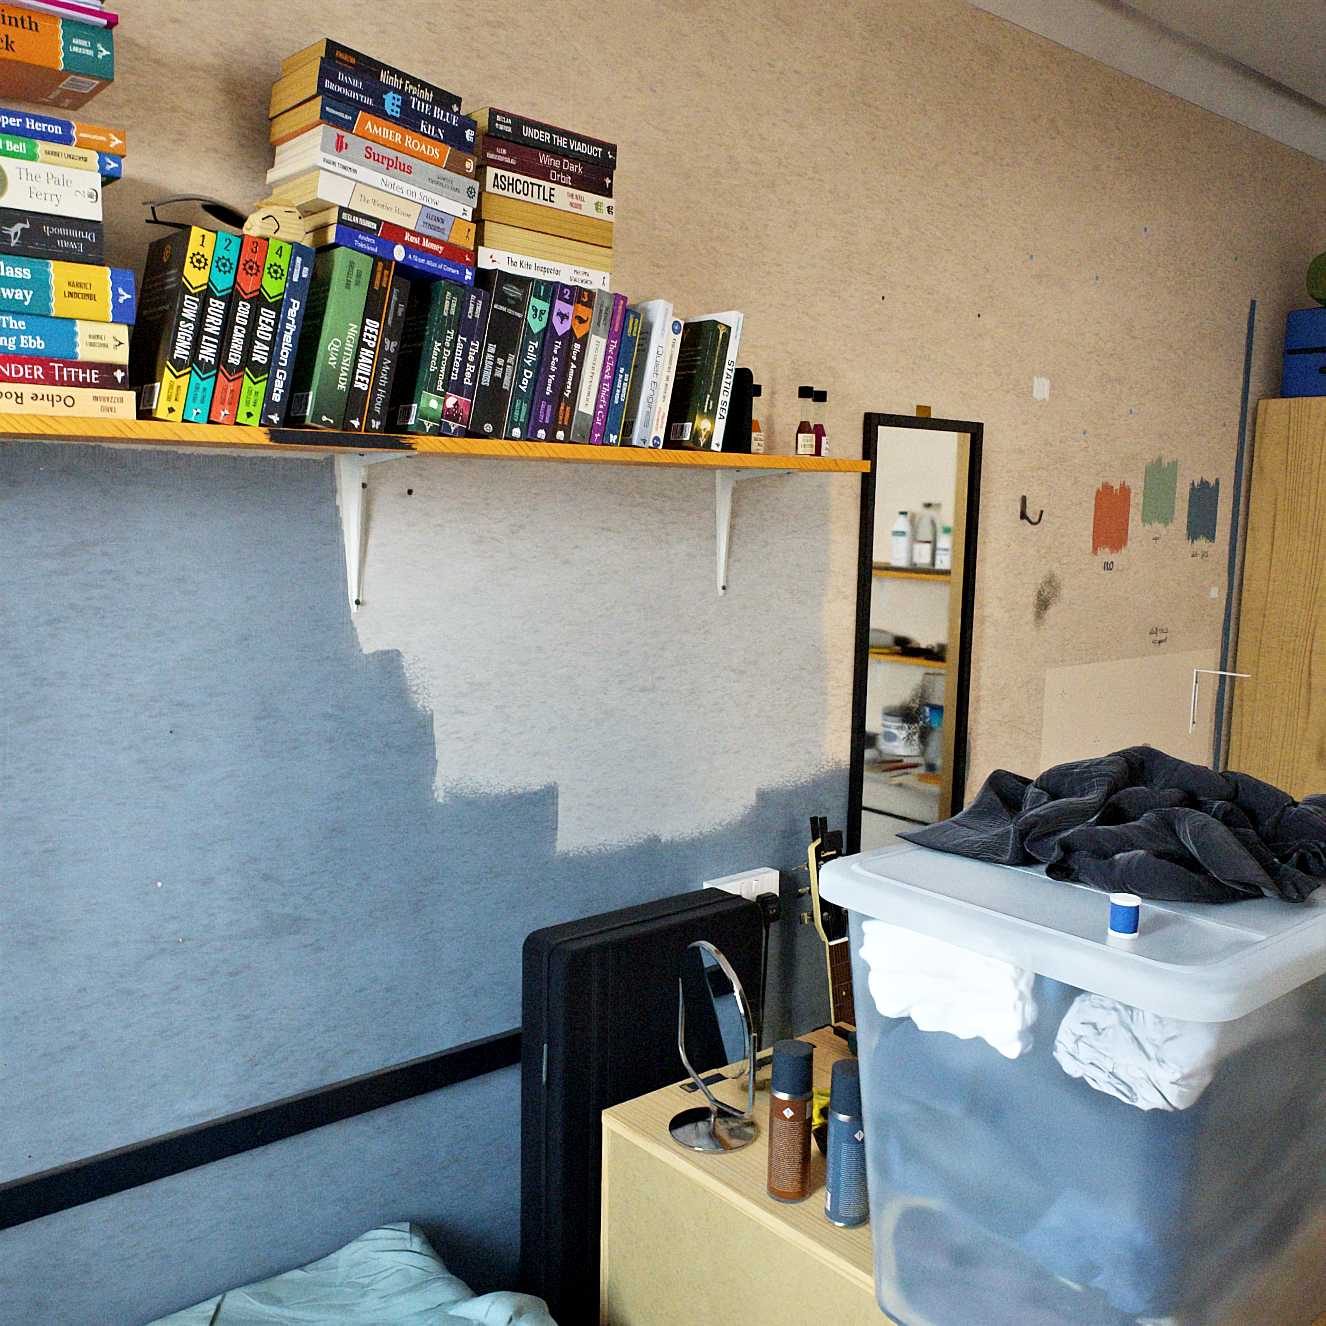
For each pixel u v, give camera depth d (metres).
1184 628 3.050
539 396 1.574
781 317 2.063
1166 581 2.969
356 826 1.665
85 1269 1.498
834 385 2.162
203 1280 1.597
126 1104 1.508
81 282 1.226
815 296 2.108
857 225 2.154
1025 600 2.603
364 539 1.626
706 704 2.051
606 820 1.942
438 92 1.493
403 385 1.509
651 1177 1.554
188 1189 1.570
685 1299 1.519
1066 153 2.521
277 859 1.598
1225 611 3.176
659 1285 1.557
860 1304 1.299
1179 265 2.848
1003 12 2.335
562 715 1.864
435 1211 1.816
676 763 2.023
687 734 2.031
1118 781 1.206
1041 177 2.477
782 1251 1.383
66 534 1.394
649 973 1.817
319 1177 1.688
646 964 1.811
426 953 1.758
